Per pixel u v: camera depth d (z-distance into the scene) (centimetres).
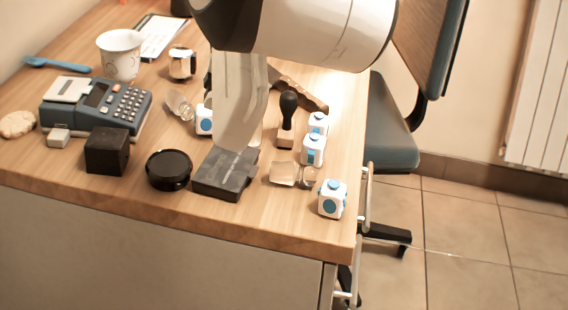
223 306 80.4
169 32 118.5
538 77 192.3
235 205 76.4
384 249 192.8
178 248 77.3
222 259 76.7
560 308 175.3
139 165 81.5
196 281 79.3
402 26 164.7
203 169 79.2
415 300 174.7
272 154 87.1
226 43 40.3
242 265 76.5
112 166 78.0
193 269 78.4
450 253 193.9
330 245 72.5
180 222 75.3
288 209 76.9
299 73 110.4
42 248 82.8
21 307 90.2
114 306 84.9
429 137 223.7
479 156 223.2
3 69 97.4
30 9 103.7
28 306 89.6
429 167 228.5
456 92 213.6
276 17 39.7
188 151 85.6
